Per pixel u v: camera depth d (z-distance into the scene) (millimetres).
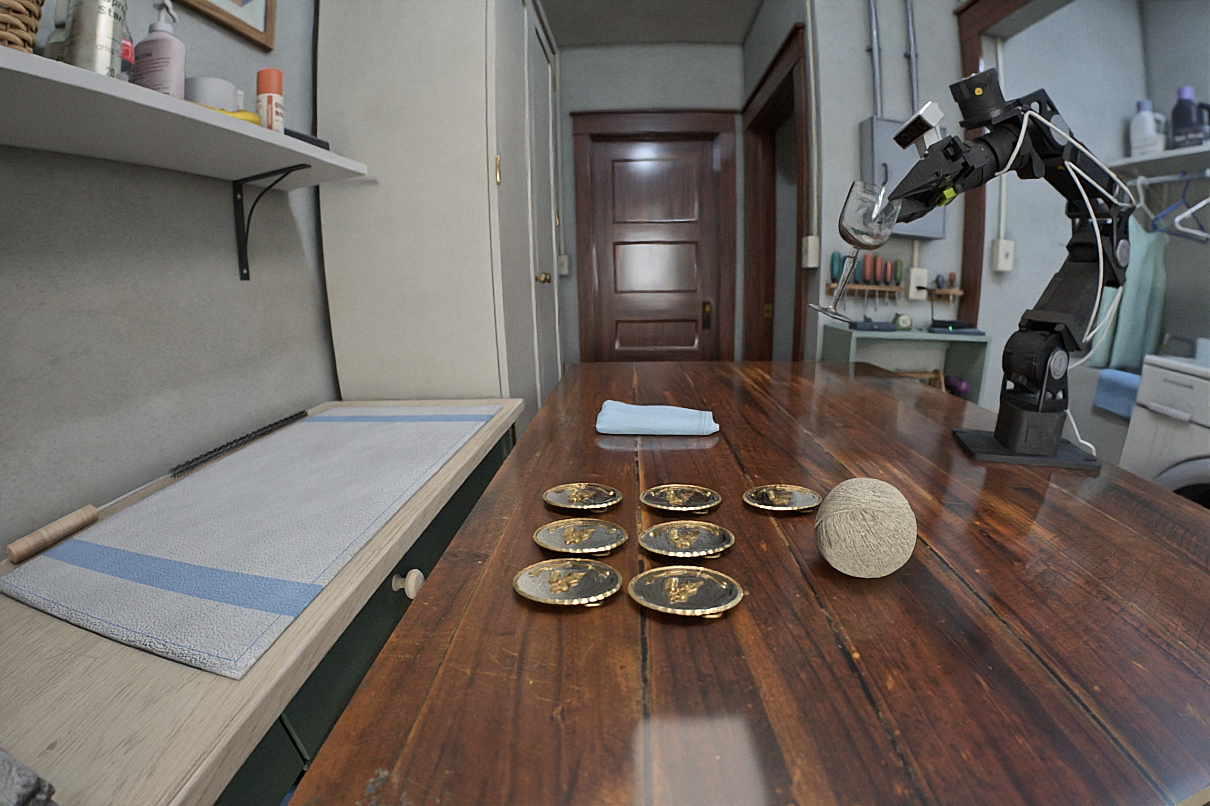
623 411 750
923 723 210
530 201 1246
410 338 1029
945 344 1610
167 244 580
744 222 2637
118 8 296
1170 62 992
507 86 983
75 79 259
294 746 293
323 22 819
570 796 191
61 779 138
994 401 1570
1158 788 126
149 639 255
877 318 1619
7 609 245
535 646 296
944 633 275
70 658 220
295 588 340
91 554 346
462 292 995
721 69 2392
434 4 810
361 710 233
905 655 262
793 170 2541
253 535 418
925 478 526
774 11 1723
